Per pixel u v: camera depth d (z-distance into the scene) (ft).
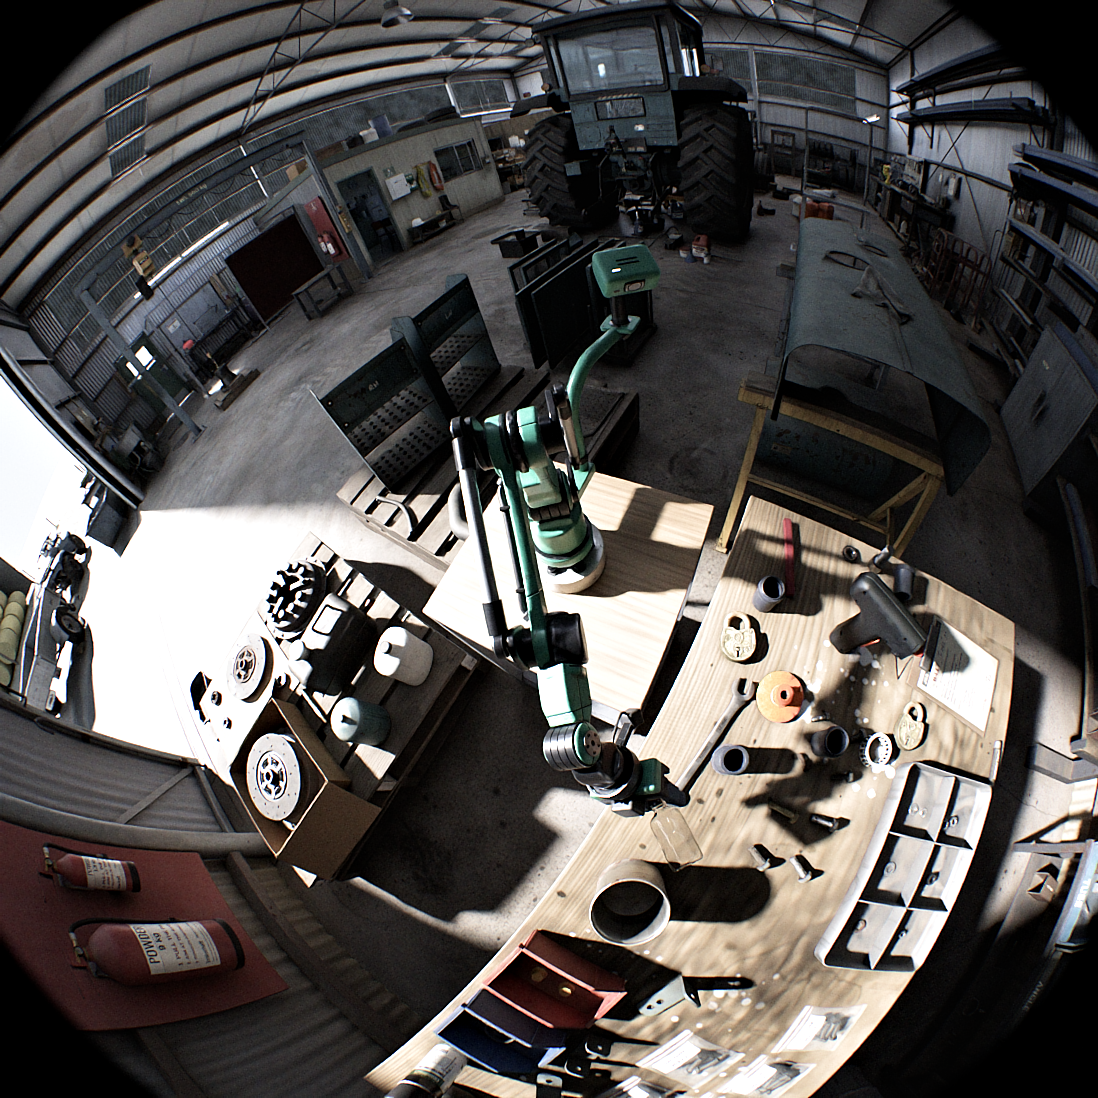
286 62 6.517
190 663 6.117
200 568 7.679
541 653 1.113
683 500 2.452
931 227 9.358
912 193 7.476
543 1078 0.591
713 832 1.350
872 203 15.257
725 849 1.288
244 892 2.646
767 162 14.276
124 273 10.340
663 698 4.218
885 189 11.466
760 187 16.118
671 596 2.145
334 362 11.542
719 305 8.304
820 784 1.311
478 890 3.374
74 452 7.951
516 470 1.201
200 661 6.071
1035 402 3.006
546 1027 0.869
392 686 4.060
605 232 13.225
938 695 1.266
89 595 10.240
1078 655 1.862
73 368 9.999
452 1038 0.760
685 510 2.411
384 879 3.544
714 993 0.849
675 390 6.815
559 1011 0.888
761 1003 0.727
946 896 0.617
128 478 12.528
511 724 4.442
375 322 12.634
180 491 10.694
